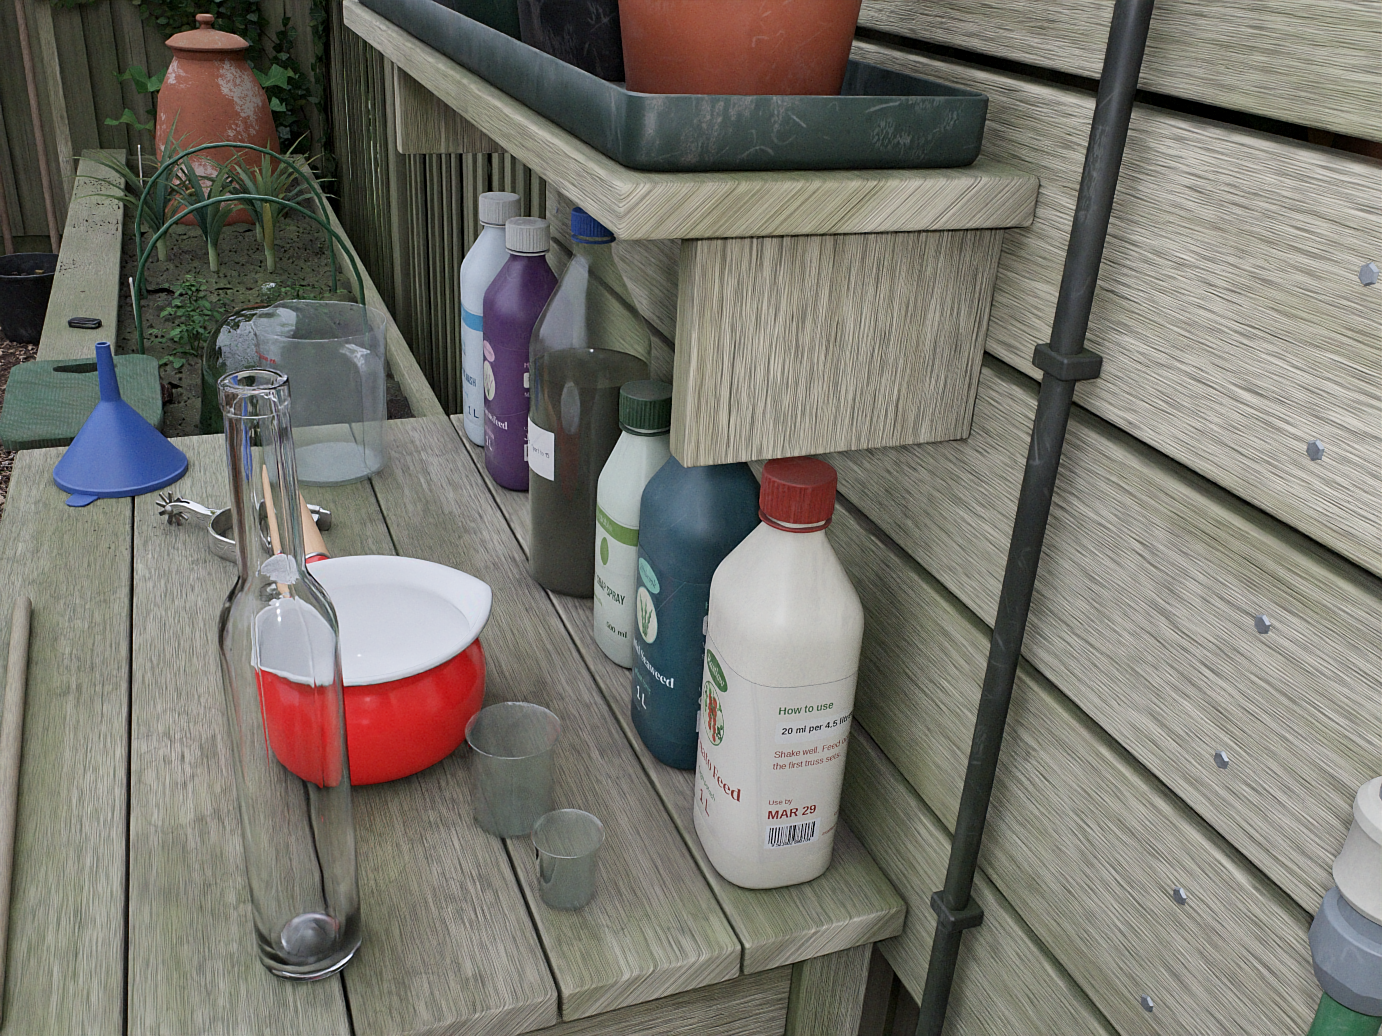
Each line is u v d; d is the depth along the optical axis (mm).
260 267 3473
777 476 638
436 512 1128
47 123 4384
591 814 769
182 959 648
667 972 665
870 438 586
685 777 807
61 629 920
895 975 1148
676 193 477
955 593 637
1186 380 470
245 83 3746
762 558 653
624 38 559
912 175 519
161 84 4001
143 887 692
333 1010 624
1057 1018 595
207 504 1115
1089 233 488
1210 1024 497
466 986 643
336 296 3225
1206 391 461
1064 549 550
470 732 815
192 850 720
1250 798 464
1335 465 412
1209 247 452
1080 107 508
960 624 635
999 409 583
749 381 549
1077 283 497
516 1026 642
